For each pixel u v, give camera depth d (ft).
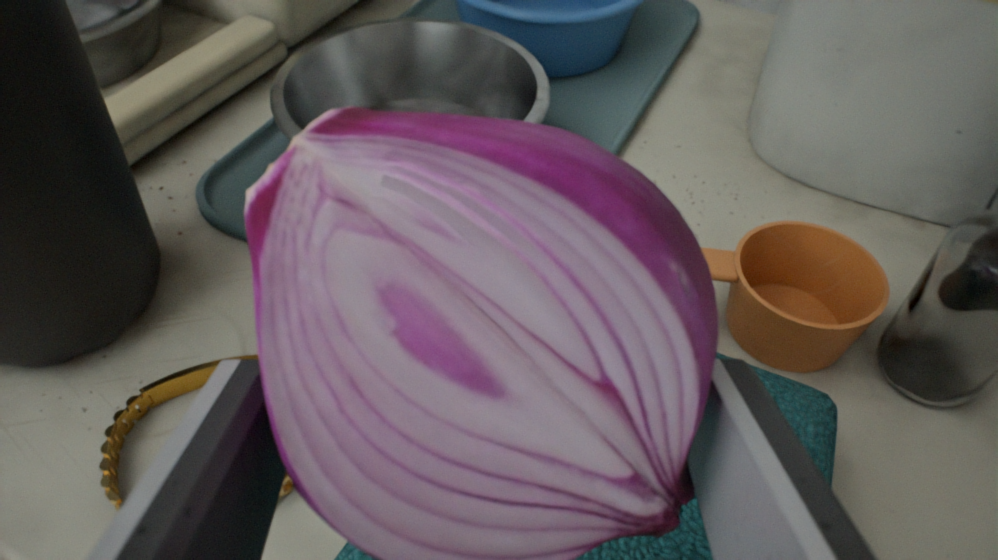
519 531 0.351
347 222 0.356
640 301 0.305
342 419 0.335
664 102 1.380
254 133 1.224
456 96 1.297
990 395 0.942
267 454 0.372
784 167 1.226
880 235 1.144
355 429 0.336
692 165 1.251
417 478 0.341
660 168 1.242
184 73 1.217
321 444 0.329
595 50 1.368
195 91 1.232
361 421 0.336
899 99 1.052
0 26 0.646
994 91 0.991
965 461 0.874
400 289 0.357
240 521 0.332
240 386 0.365
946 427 0.906
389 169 0.338
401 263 0.359
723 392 0.364
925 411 0.921
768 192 1.208
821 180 1.197
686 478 0.376
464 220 0.328
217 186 1.158
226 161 1.178
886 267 1.096
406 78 1.288
